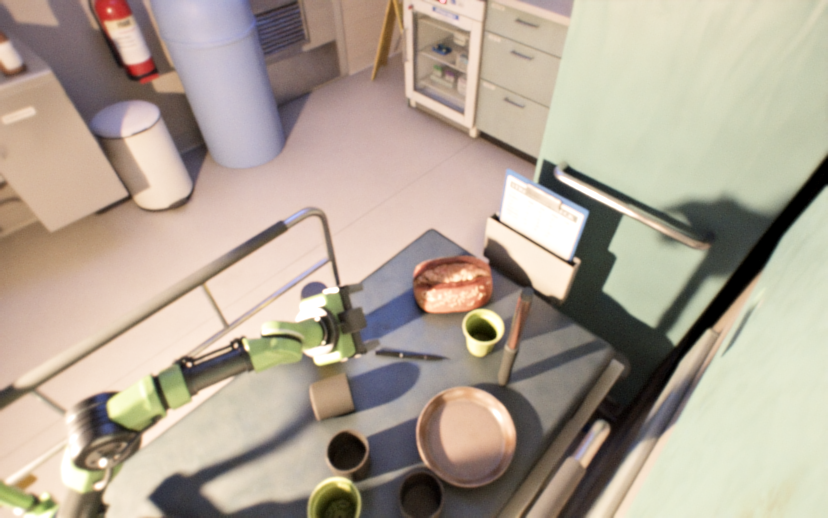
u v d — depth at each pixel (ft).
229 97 8.043
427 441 3.238
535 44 7.585
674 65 2.886
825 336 0.902
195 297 7.047
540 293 4.238
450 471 3.110
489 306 4.034
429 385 3.539
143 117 7.327
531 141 8.749
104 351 6.421
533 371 3.625
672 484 1.220
